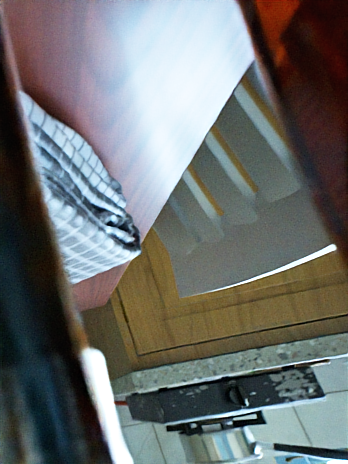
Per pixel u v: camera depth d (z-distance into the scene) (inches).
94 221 8.40
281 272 33.47
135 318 33.77
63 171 7.67
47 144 7.25
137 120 9.28
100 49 7.28
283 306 32.80
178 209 17.83
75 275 10.15
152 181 12.07
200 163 15.70
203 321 33.15
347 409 50.78
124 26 7.00
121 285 34.55
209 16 7.28
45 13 6.45
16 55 6.98
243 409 34.26
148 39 7.36
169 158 11.10
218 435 38.42
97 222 8.46
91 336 49.50
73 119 8.73
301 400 34.07
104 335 40.93
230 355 31.21
